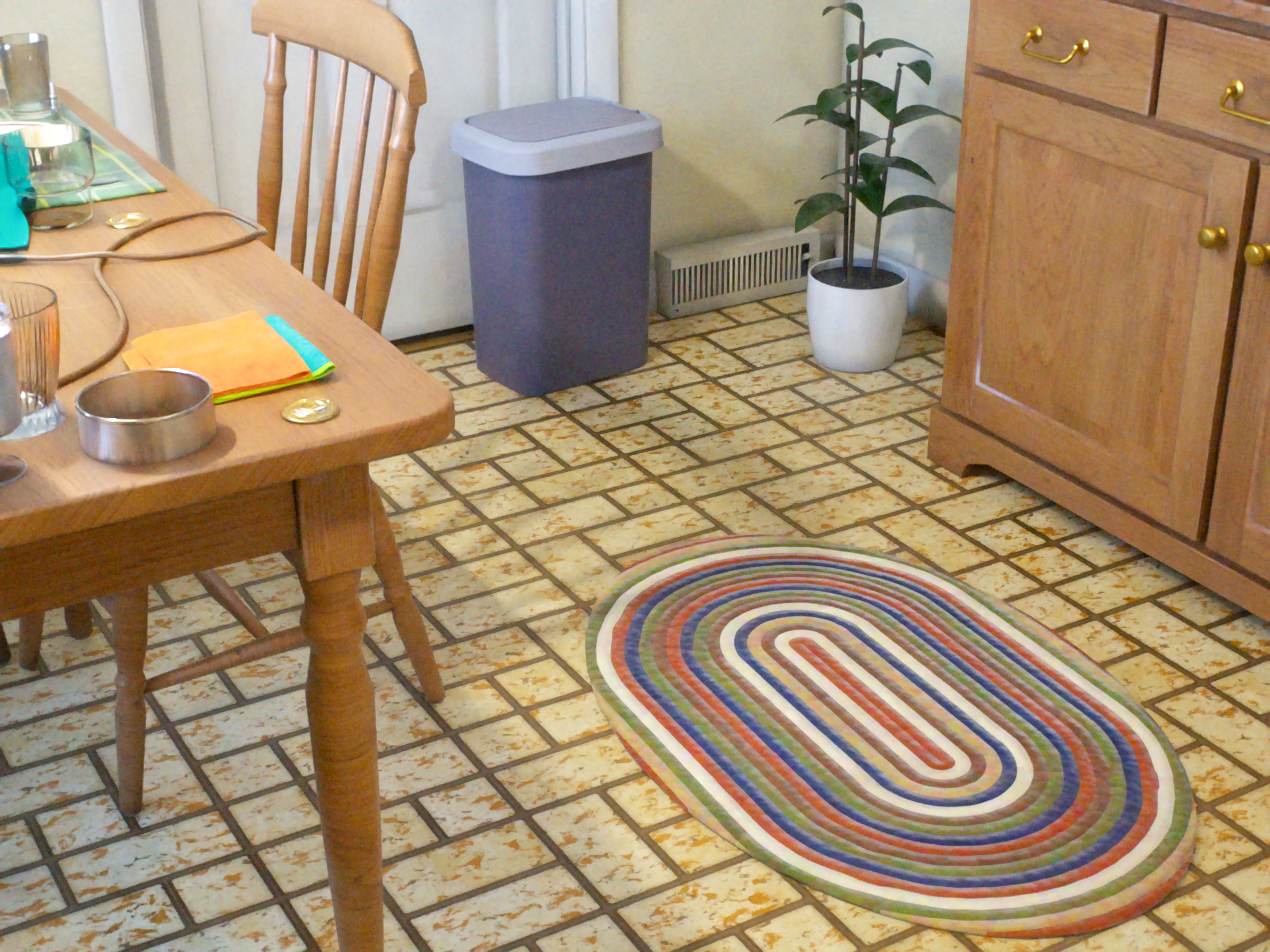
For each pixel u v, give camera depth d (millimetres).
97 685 2479
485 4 3415
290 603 2678
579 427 3234
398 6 3332
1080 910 2047
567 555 2809
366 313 2197
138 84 3038
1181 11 2433
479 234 3311
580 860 2139
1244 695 2455
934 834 2171
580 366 3384
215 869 2125
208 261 1754
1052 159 2685
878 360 3444
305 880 2106
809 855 2135
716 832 2181
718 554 2796
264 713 2417
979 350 2926
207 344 1509
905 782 2265
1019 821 2194
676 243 3726
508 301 3298
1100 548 2828
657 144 3290
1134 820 2195
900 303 3410
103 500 1313
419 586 2723
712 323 3688
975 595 2683
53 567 1391
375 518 2307
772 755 2317
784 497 2987
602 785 2272
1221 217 2428
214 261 1754
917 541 2849
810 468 3084
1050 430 2817
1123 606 2668
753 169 3756
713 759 2310
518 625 2621
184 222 1861
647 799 2246
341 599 1534
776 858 2130
